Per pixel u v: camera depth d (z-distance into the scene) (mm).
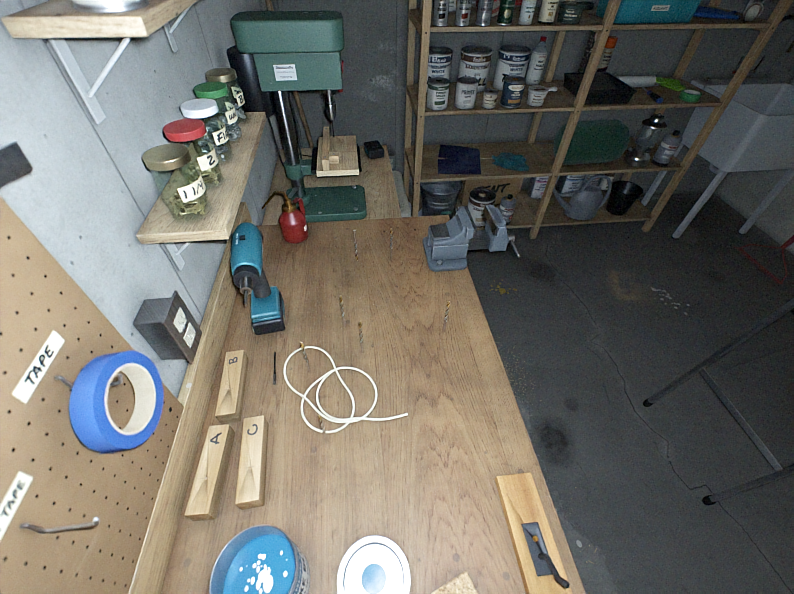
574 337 2022
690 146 2448
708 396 1787
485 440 721
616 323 2093
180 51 802
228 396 737
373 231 1175
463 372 825
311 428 733
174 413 621
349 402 772
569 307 2172
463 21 1653
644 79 2163
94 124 517
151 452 549
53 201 437
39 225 416
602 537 1382
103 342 466
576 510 1443
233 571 513
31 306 369
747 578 1302
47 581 364
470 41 2094
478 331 905
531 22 1695
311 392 787
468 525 622
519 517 614
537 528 600
